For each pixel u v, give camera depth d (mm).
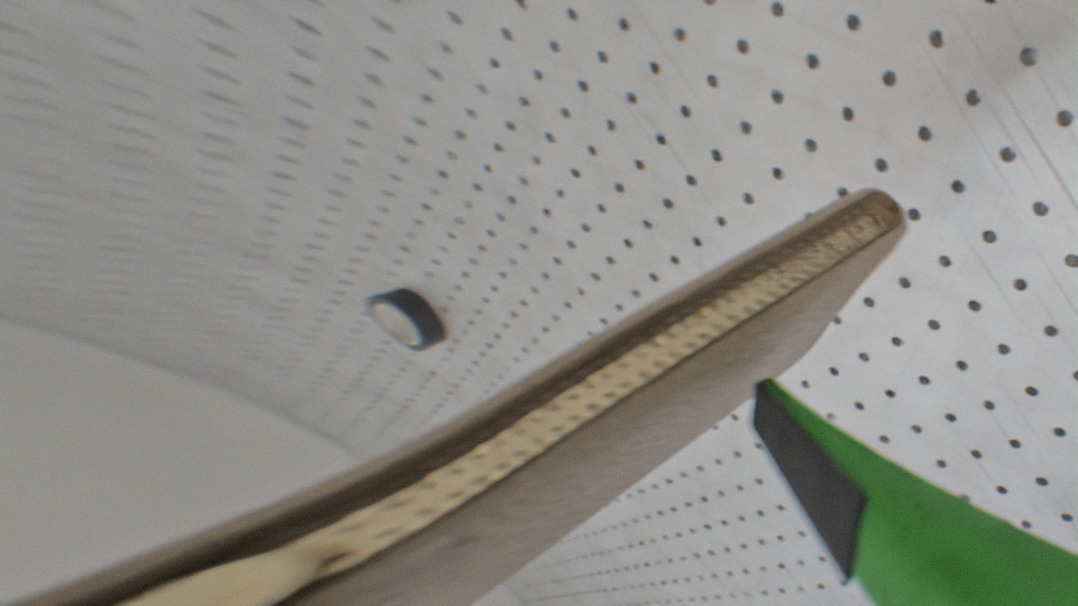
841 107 251
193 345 722
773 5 243
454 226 430
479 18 315
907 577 74
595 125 317
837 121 255
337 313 590
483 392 552
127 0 414
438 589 86
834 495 89
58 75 481
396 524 78
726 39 258
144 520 736
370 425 729
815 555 432
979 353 282
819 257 121
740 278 112
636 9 270
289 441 782
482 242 424
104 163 537
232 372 745
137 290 666
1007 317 266
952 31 217
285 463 775
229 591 71
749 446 400
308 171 465
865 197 128
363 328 590
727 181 296
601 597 693
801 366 340
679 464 451
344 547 76
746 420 388
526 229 391
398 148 408
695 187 308
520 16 302
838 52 239
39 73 486
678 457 447
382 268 511
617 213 343
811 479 96
